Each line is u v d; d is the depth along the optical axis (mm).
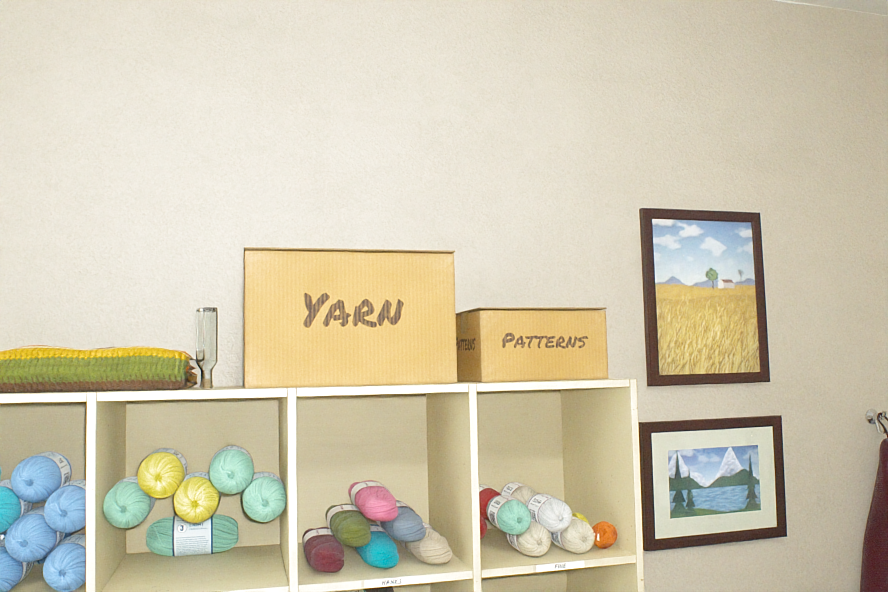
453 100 1912
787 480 2048
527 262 1919
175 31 1757
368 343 1456
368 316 1461
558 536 1546
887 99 2264
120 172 1697
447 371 1489
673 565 1940
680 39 2097
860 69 2248
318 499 1708
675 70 2083
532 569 1453
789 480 2050
